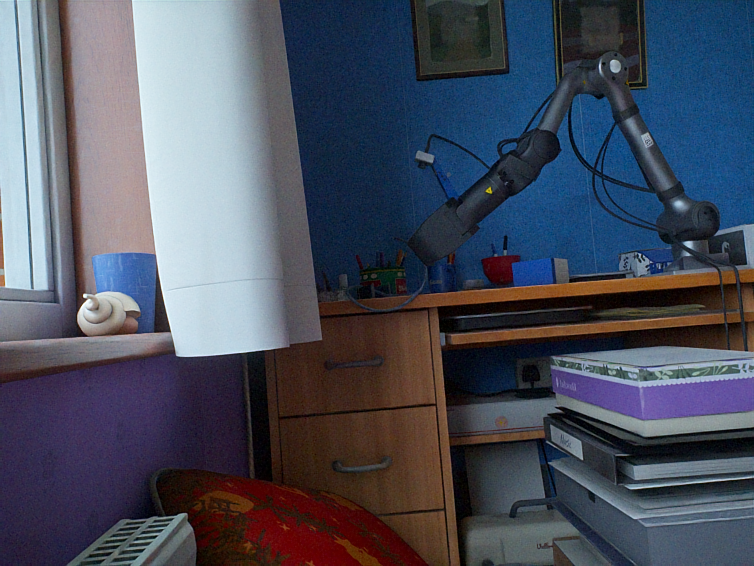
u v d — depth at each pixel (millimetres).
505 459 1674
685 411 824
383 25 1780
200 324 585
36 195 743
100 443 543
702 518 793
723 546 788
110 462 560
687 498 843
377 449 1134
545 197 1762
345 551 622
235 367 1124
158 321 788
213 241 577
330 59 1770
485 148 1766
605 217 1764
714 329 1276
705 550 787
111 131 802
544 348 1736
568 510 1064
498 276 1615
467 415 1430
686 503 823
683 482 815
